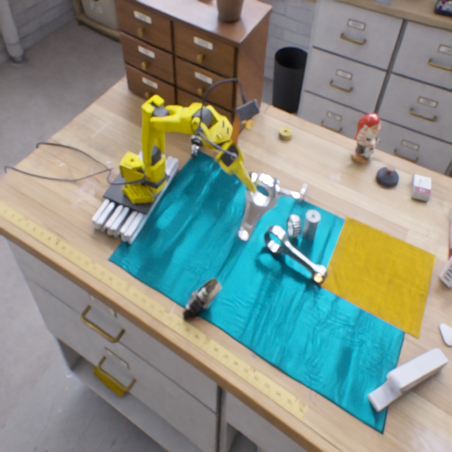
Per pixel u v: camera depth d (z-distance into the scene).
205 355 0.896
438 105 2.214
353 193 1.196
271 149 1.299
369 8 2.123
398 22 2.105
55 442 1.686
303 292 0.996
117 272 1.014
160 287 0.991
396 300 0.992
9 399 1.778
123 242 1.067
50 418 1.736
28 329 1.957
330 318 0.958
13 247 1.193
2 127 2.779
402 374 0.798
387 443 0.813
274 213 1.141
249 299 0.979
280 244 1.079
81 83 3.106
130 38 1.312
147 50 1.299
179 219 1.118
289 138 1.325
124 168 1.079
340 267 1.041
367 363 0.900
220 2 1.129
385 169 1.230
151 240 1.073
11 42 3.091
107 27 3.441
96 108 1.388
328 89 2.473
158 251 1.053
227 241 1.079
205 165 1.246
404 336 0.942
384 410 0.847
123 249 1.054
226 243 1.075
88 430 1.711
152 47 1.282
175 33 1.206
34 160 1.233
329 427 0.823
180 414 1.215
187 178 1.211
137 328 1.039
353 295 0.995
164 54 1.270
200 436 1.221
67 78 3.133
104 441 1.688
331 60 2.372
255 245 1.074
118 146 1.284
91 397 1.784
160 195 1.157
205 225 1.108
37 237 1.070
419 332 0.948
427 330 0.953
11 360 1.873
